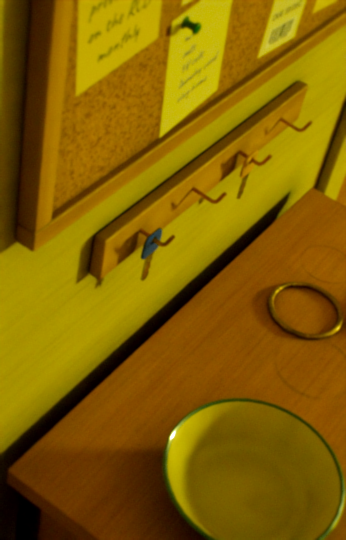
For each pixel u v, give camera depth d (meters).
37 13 0.452
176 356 0.817
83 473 0.717
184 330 0.840
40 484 0.704
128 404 0.771
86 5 0.473
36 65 0.471
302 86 0.838
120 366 0.798
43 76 0.473
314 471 0.725
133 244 0.694
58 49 0.466
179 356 0.817
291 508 0.717
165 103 0.611
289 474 0.737
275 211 1.017
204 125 0.676
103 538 0.680
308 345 0.852
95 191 0.586
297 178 1.021
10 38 0.455
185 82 0.619
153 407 0.773
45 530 0.757
